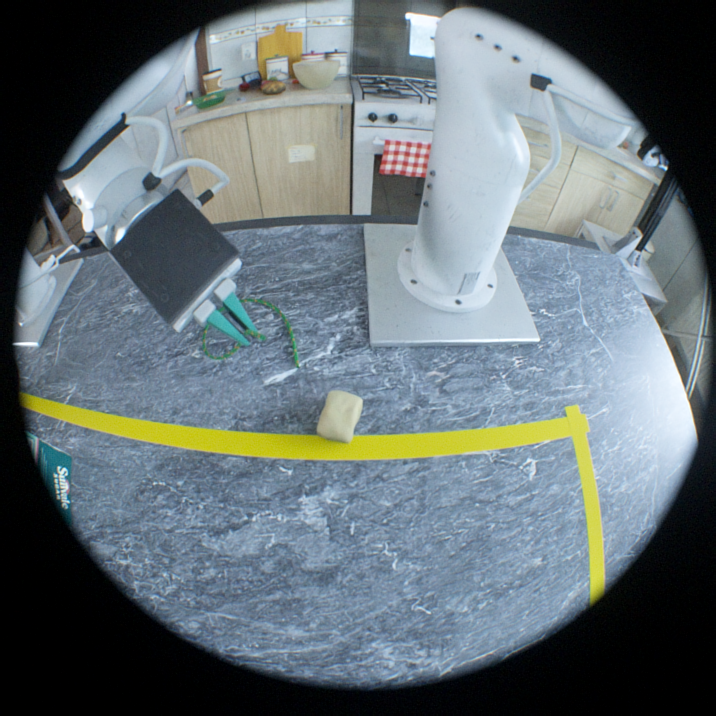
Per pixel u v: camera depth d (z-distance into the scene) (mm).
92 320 331
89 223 154
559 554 199
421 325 329
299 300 356
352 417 262
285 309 348
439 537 221
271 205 1239
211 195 232
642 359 327
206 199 230
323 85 870
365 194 1154
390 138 950
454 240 280
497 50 125
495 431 276
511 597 181
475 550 212
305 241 416
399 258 371
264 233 426
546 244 450
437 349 326
